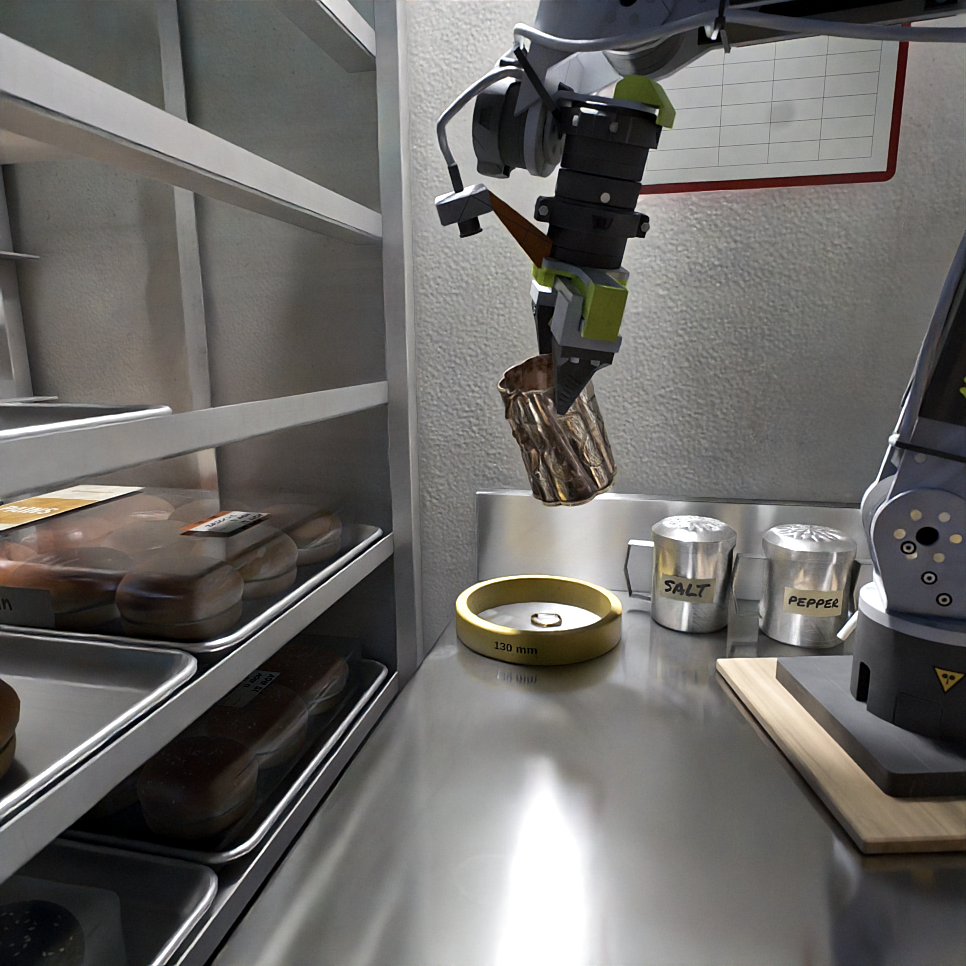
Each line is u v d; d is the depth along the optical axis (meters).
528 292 0.710
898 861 0.347
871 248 0.633
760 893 0.328
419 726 0.473
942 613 0.408
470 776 0.418
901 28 0.355
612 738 0.456
